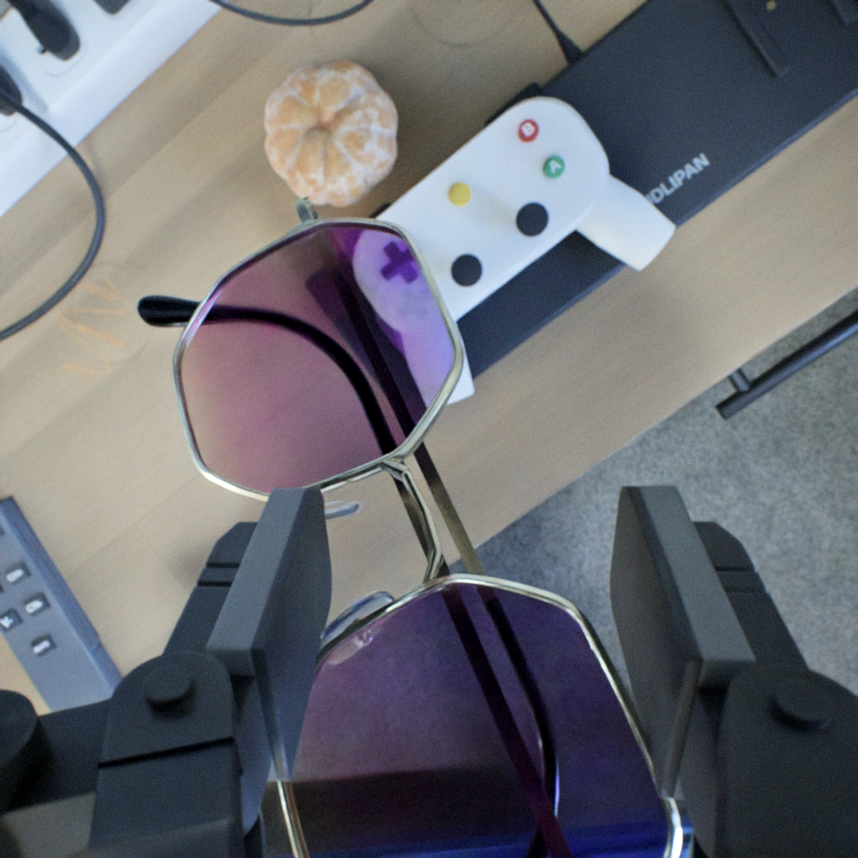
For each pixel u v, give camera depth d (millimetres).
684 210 384
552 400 420
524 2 387
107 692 466
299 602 99
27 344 454
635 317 407
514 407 423
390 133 369
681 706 79
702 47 370
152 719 73
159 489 459
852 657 961
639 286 404
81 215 436
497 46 392
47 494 469
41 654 464
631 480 958
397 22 397
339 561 452
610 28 384
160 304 147
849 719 67
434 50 397
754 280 396
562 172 357
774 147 373
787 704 67
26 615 464
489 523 436
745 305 399
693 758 79
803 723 66
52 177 435
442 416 429
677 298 402
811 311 395
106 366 450
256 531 101
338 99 353
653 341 408
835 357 902
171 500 459
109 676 470
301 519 103
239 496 453
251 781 82
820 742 65
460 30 393
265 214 423
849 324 460
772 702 68
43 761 75
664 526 96
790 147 383
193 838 56
